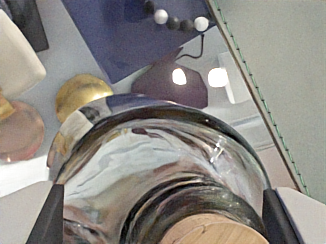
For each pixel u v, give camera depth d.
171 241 0.085
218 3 0.181
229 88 0.713
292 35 0.186
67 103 0.699
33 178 0.707
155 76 0.711
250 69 0.184
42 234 0.092
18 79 0.405
